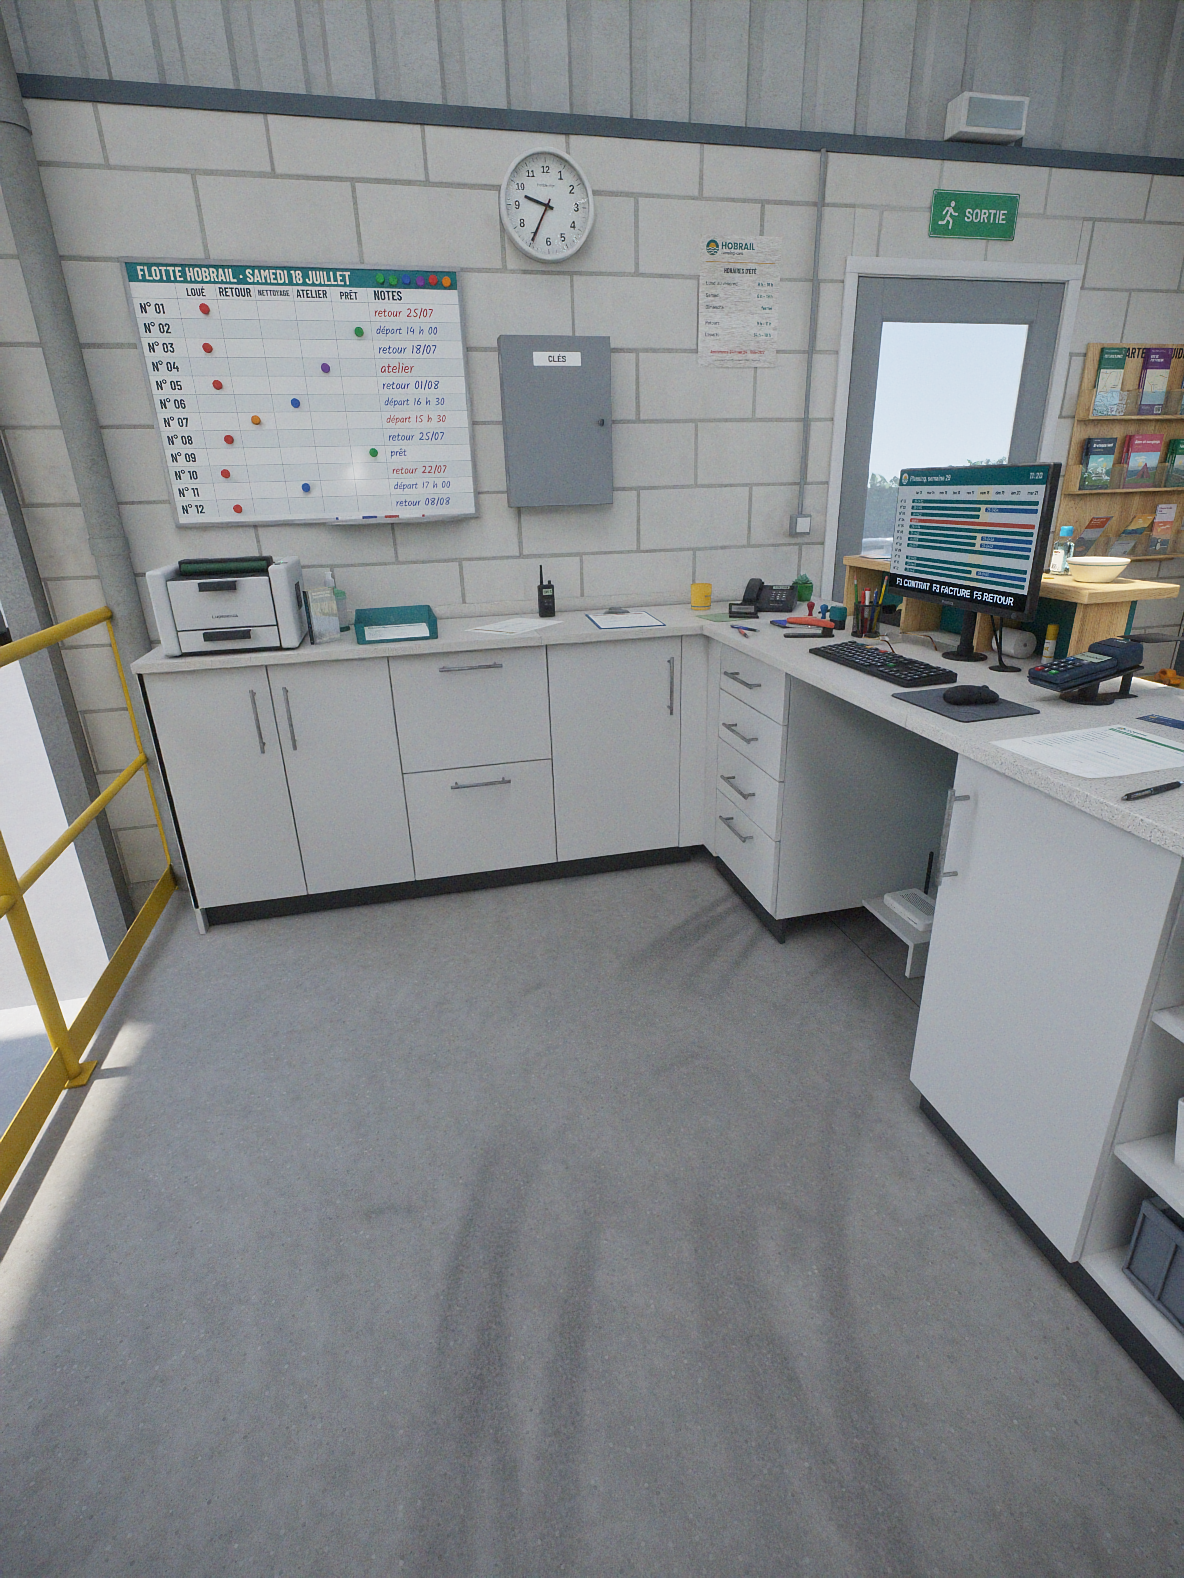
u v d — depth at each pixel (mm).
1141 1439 1176
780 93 2596
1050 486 1627
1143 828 1069
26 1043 3030
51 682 2568
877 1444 1179
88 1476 1167
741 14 2495
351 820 2590
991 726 1472
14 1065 2914
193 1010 2220
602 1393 1255
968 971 1518
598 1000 2214
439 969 2378
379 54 2338
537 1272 1452
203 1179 1670
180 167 2268
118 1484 1157
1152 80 2856
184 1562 1070
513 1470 1160
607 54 2450
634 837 2865
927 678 1764
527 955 2437
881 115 2689
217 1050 2057
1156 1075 1209
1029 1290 1395
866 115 2697
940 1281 1415
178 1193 1638
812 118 2662
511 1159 1698
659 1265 1458
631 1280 1432
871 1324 1347
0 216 2213
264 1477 1160
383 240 2442
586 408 2664
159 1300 1421
